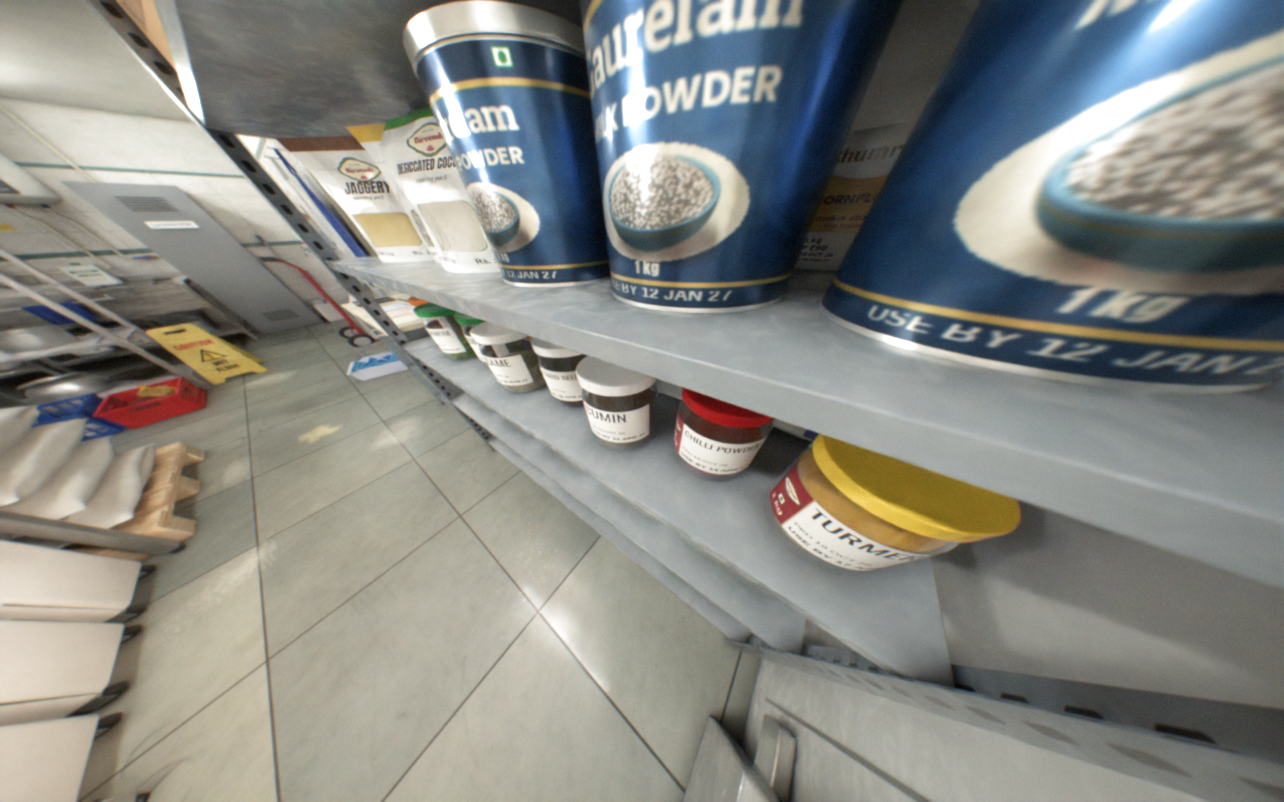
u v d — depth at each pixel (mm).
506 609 823
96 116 2228
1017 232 96
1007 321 107
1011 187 94
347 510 1133
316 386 2055
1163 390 99
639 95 129
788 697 523
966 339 118
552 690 677
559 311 216
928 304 124
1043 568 256
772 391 118
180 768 596
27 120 2060
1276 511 60
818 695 450
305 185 1709
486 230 279
